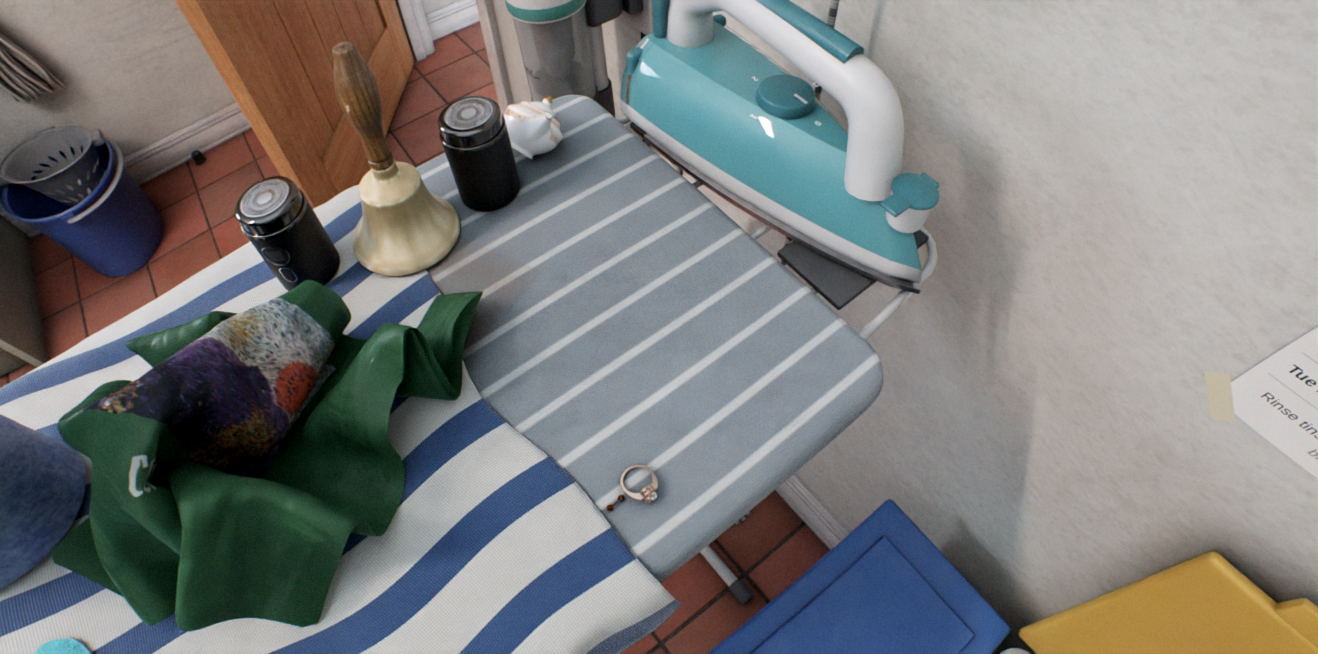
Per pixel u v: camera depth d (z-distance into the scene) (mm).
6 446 298
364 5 1643
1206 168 350
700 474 368
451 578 331
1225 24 304
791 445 379
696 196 490
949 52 465
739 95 459
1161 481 497
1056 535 652
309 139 1374
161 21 1517
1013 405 613
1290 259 335
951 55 465
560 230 470
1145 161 381
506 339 417
